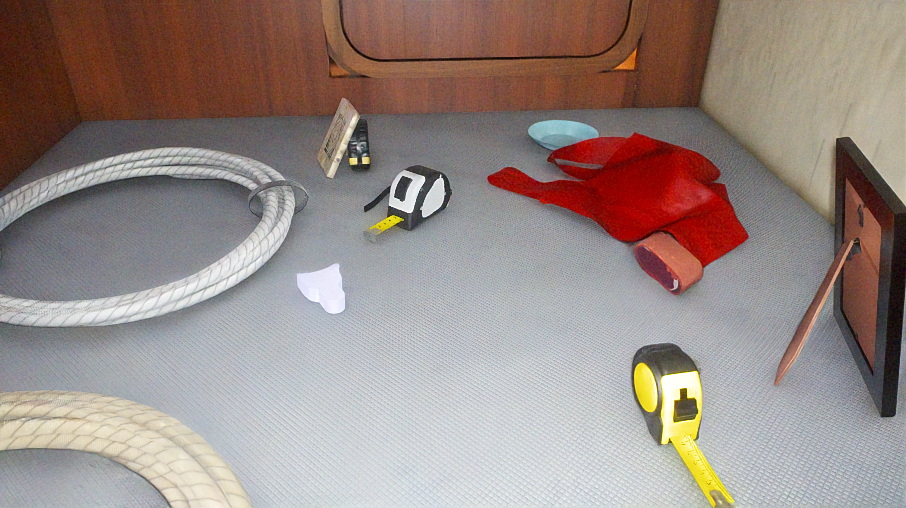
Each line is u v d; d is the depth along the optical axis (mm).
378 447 553
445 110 1247
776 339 672
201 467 486
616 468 534
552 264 794
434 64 1190
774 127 1006
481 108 1250
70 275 777
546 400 599
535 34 1174
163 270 786
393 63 1185
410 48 1174
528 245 832
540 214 902
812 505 503
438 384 618
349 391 610
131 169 968
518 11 1152
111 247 831
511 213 905
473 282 762
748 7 1070
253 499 509
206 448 506
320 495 512
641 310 715
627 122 1202
